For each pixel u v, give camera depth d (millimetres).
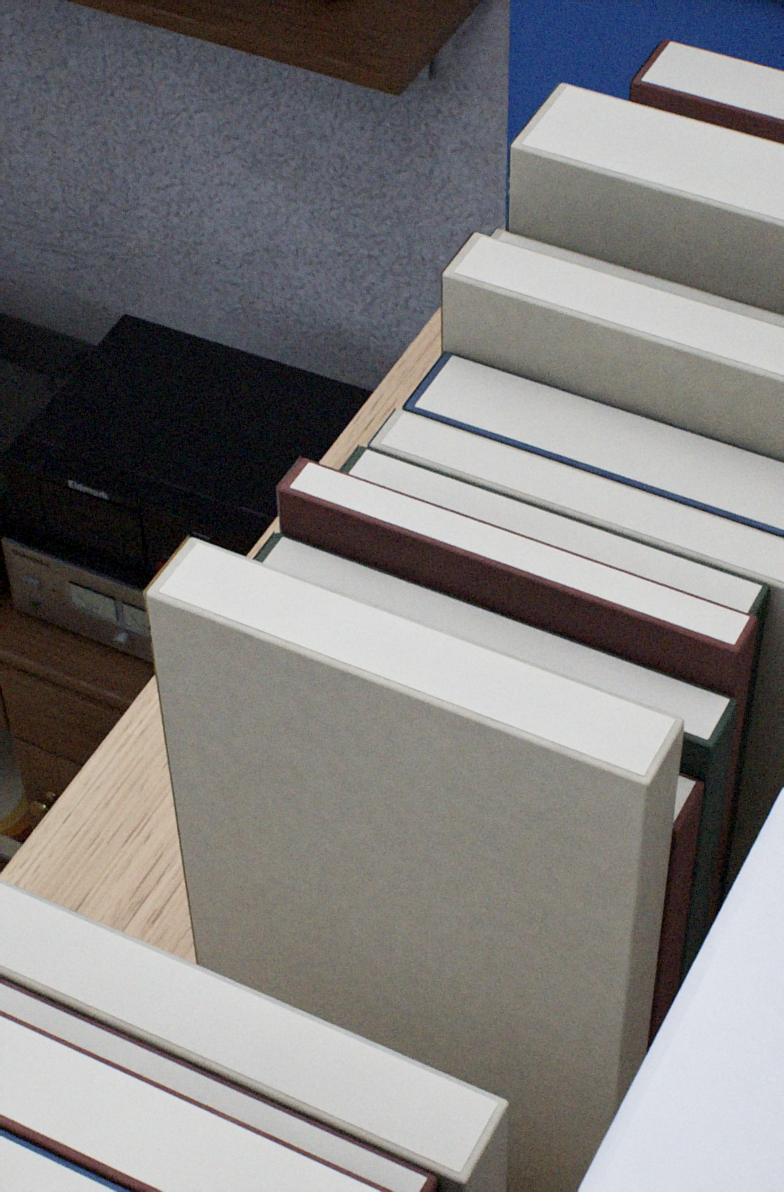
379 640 529
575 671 562
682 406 635
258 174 2581
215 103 2538
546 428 639
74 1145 429
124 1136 430
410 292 2594
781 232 635
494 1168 479
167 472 2499
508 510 617
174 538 2479
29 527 2589
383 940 597
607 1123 606
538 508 618
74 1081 438
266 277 2689
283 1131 466
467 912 569
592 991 566
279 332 2743
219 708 559
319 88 2451
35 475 2516
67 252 2827
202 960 651
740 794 663
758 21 811
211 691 556
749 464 628
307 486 586
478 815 538
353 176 2515
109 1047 481
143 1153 428
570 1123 615
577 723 511
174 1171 425
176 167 2636
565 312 632
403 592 581
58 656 2642
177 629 545
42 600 2640
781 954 365
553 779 515
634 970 557
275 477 2492
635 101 737
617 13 839
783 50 814
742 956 365
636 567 602
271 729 555
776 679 622
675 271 662
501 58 2310
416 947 591
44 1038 445
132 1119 433
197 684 557
